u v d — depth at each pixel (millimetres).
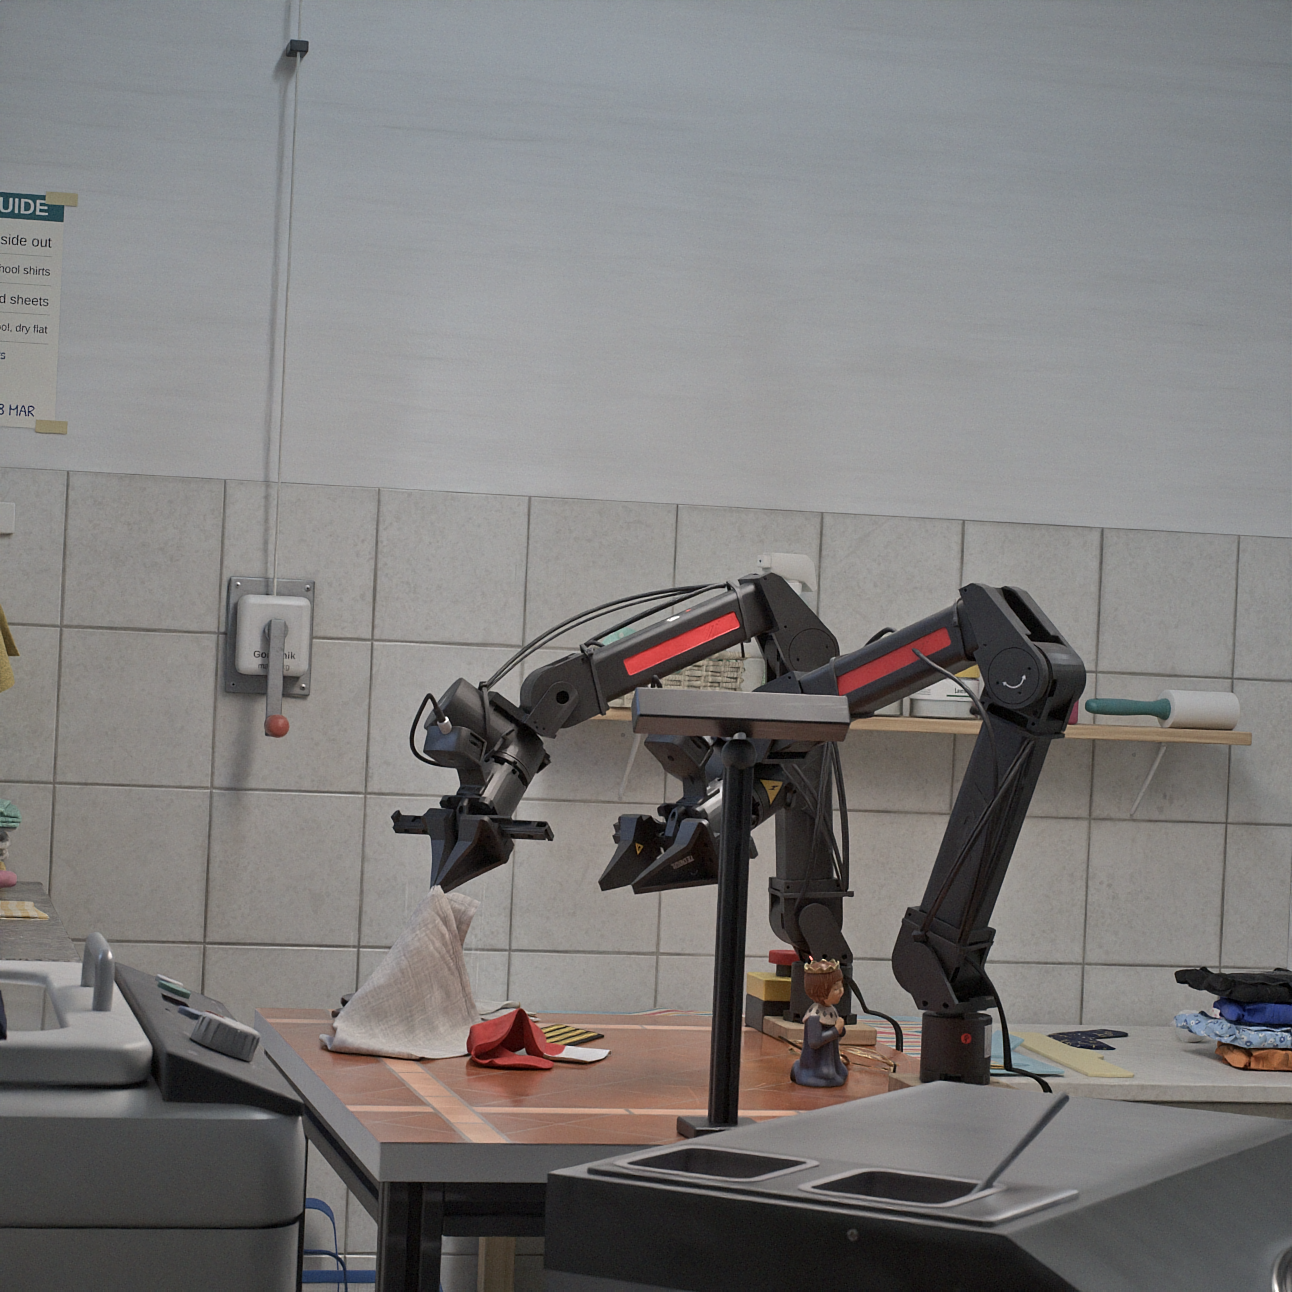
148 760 4183
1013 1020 4445
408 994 3034
